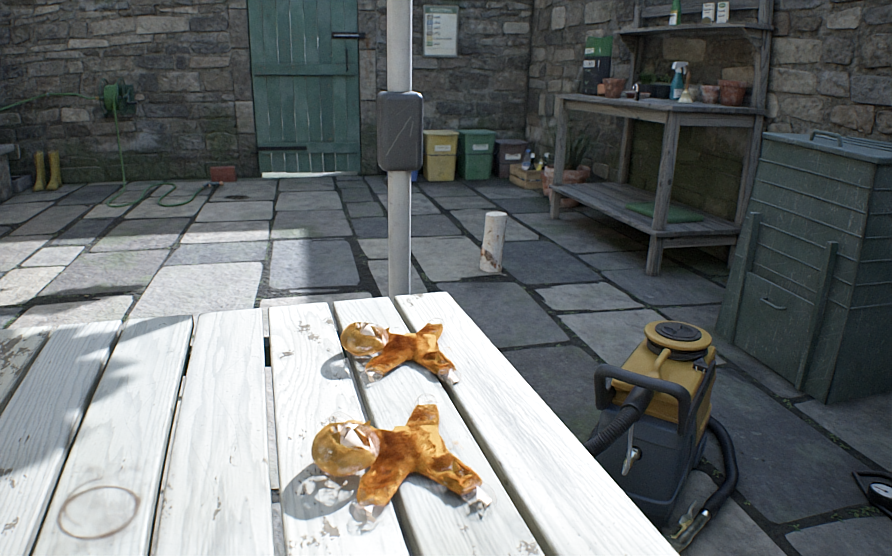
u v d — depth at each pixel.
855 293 1.712
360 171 5.903
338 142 5.732
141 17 5.096
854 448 1.570
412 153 0.916
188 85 5.348
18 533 0.342
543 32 5.509
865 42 2.217
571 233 3.800
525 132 6.040
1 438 0.438
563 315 2.519
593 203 3.546
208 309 2.557
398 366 0.565
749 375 2.017
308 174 5.912
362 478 0.400
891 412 1.739
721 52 3.147
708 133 3.317
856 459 1.521
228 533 0.359
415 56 5.631
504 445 0.448
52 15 4.928
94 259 3.219
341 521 0.371
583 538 0.357
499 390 0.525
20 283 2.843
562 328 2.392
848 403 1.803
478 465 0.425
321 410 0.492
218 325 0.655
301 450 0.440
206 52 5.294
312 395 0.515
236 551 0.345
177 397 0.531
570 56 4.979
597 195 3.777
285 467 0.421
